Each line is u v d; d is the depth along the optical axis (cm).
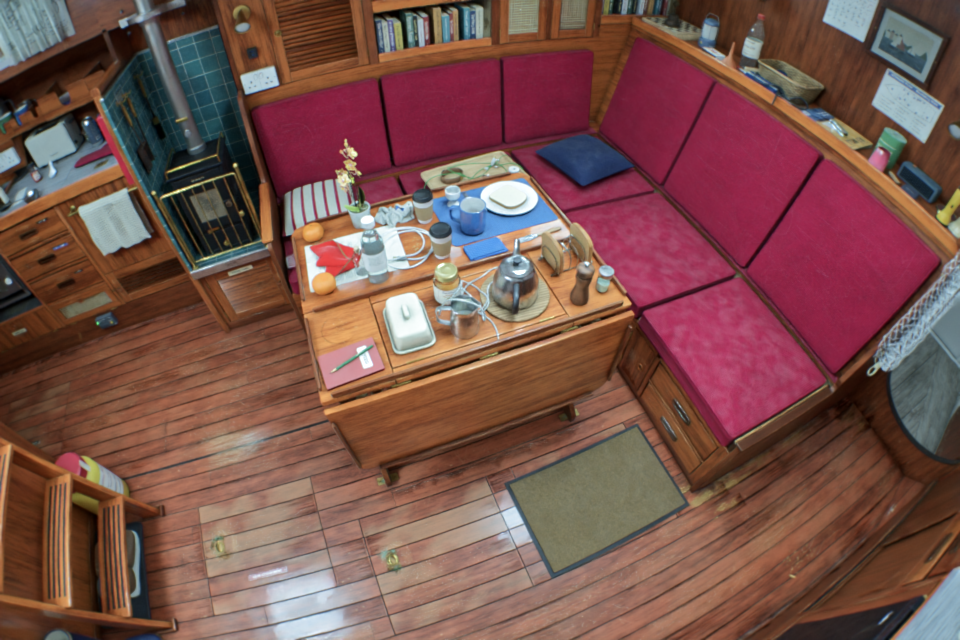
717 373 144.6
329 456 175.3
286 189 205.6
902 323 112.9
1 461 91.3
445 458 175.2
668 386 161.6
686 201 196.1
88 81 146.7
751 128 157.6
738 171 166.9
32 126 147.4
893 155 122.8
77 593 119.5
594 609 138.0
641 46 200.6
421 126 208.7
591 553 149.7
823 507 152.9
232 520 156.9
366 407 112.0
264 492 164.9
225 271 189.0
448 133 216.0
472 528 157.9
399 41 183.8
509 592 143.1
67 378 195.4
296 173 201.6
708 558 146.0
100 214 161.1
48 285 176.1
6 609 82.5
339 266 135.6
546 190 209.0
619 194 207.2
